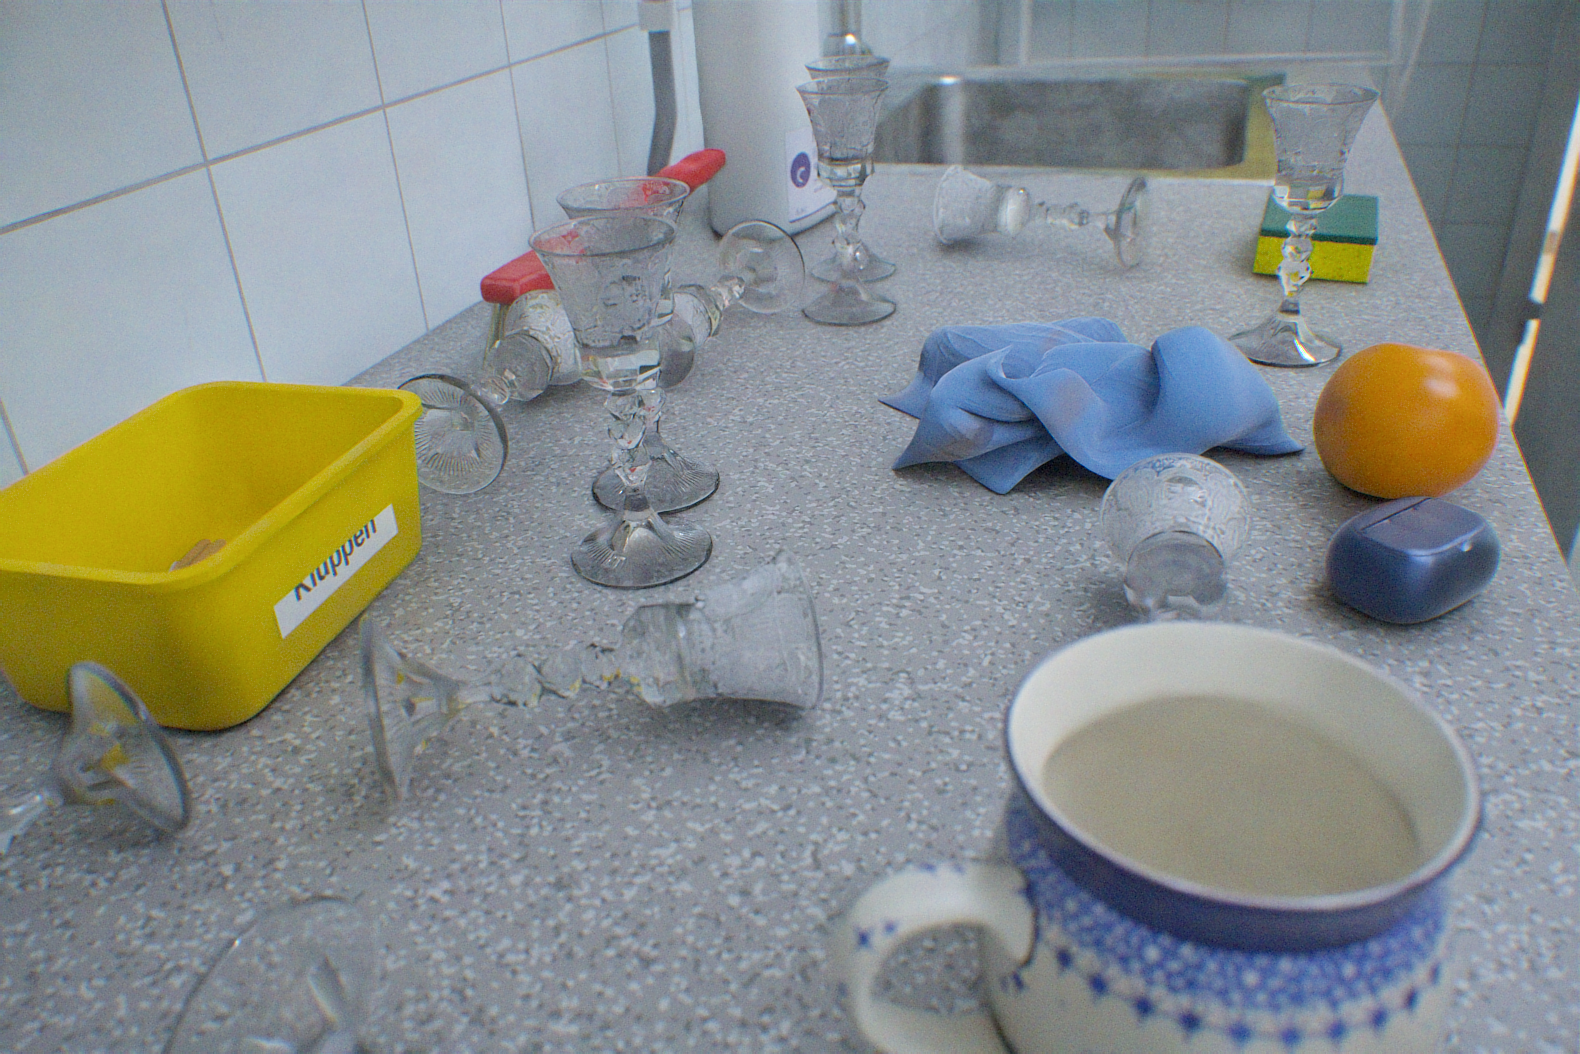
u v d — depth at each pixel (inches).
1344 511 21.06
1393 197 38.09
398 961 13.45
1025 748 10.26
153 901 14.43
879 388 26.87
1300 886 12.07
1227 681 11.32
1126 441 22.31
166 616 15.90
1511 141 93.73
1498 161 94.62
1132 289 31.77
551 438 25.44
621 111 40.56
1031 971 9.88
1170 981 9.01
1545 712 16.13
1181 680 11.39
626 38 40.33
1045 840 9.65
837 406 26.13
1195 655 11.36
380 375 29.14
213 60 24.19
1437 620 18.09
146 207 23.06
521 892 14.26
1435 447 19.70
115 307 22.65
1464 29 91.37
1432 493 20.37
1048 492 22.23
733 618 15.88
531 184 35.79
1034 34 100.97
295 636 17.90
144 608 15.89
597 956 13.37
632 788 15.75
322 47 27.02
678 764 16.12
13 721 17.72
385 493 19.70
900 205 40.30
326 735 17.05
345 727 17.19
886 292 32.58
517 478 23.87
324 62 27.13
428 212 31.28
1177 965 8.98
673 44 43.72
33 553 18.28
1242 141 48.84
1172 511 17.60
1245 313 29.79
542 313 26.51
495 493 23.35
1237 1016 8.88
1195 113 57.88
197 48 23.78
